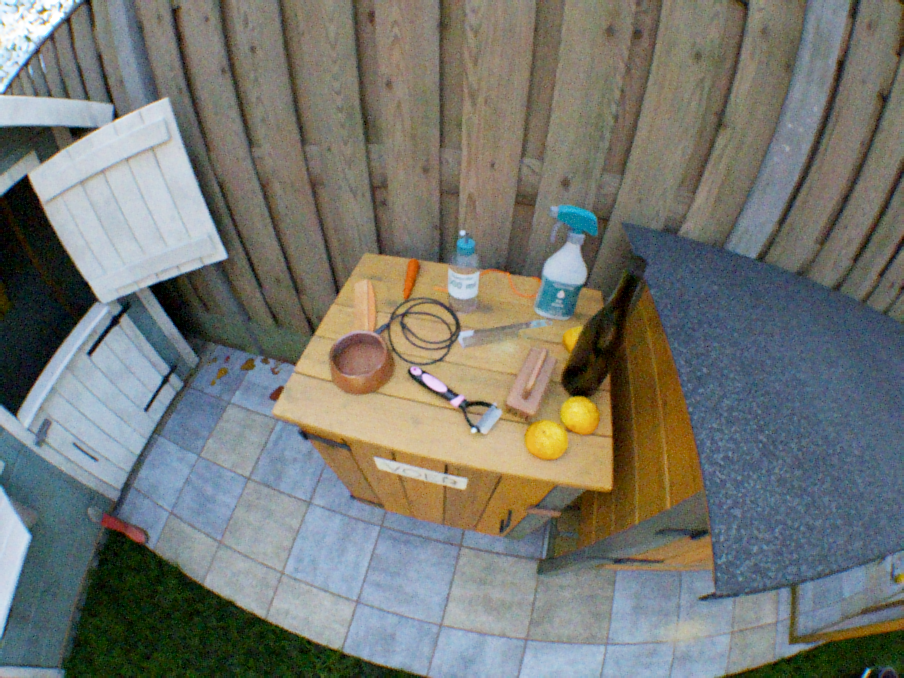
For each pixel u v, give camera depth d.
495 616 0.969
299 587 1.016
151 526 1.081
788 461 0.290
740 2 0.331
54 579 0.631
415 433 0.607
